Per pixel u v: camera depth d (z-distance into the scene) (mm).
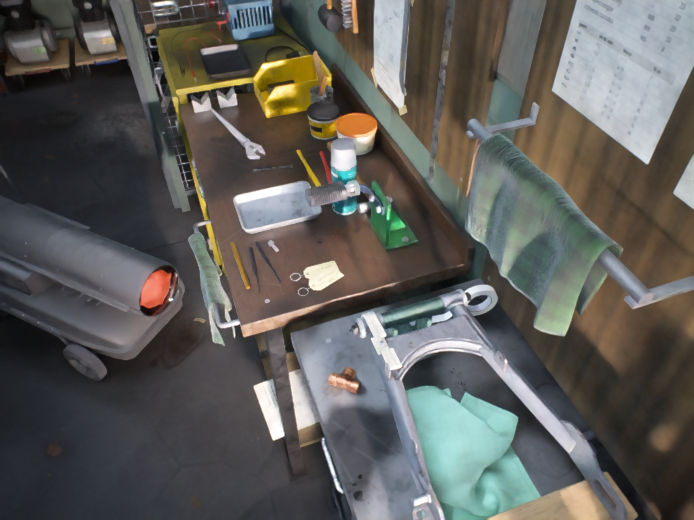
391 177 1535
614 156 764
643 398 834
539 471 952
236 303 1217
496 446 950
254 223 1405
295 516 1728
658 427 820
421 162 1442
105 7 3916
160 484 1807
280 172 1560
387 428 1012
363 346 1142
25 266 1983
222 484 1803
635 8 673
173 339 2220
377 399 1054
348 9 1474
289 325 2007
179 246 2605
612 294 839
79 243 1915
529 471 952
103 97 3616
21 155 3156
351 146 1300
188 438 1918
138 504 1764
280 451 1878
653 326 776
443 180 1343
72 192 2909
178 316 2304
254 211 1439
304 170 1565
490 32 970
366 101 1728
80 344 2001
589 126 796
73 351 1976
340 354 1129
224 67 1929
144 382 2080
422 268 1284
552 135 879
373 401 1051
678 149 665
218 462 1855
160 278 1879
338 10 1711
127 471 1840
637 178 735
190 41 2086
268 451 1879
